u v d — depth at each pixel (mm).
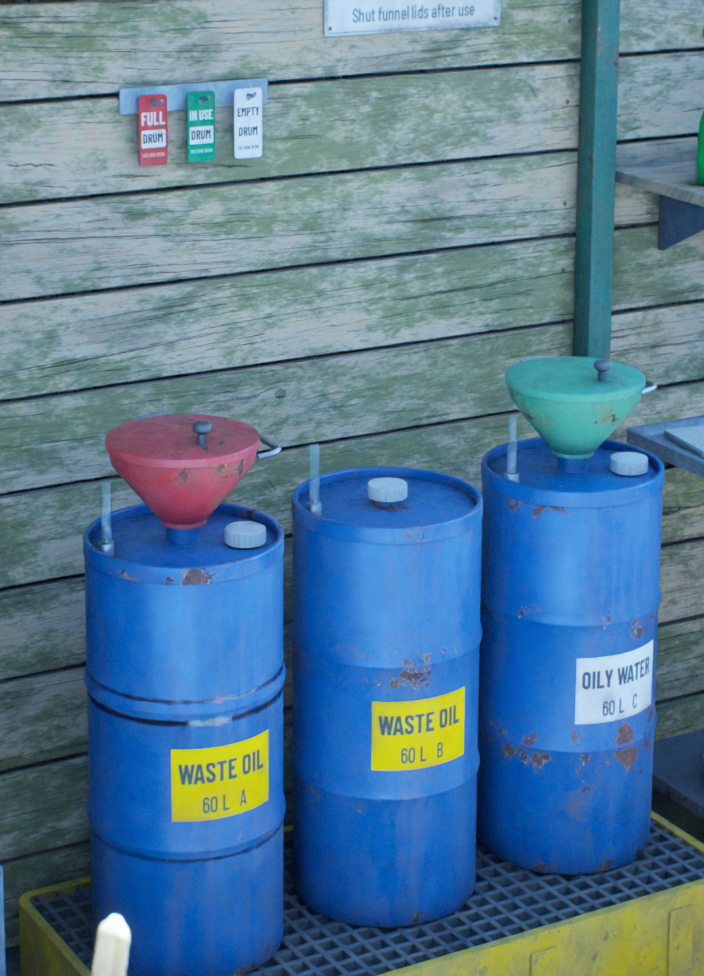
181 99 4430
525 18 4804
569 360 4586
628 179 4901
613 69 4867
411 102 4702
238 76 4491
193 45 4429
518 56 4813
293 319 4656
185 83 4436
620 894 4483
